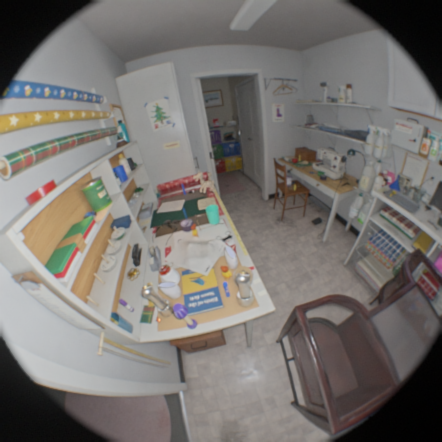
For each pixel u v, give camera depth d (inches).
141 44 36.61
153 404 26.66
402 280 20.98
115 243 25.47
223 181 145.75
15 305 6.09
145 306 23.06
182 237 36.48
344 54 36.65
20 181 9.39
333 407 9.03
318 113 69.86
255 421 21.85
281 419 20.86
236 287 24.39
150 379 21.08
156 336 18.81
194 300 22.58
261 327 46.08
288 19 28.80
